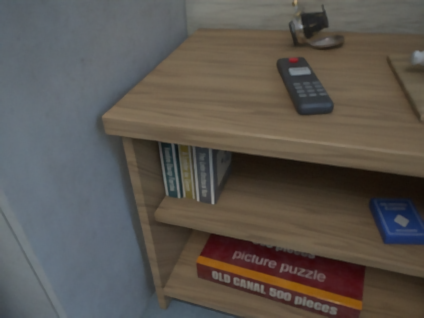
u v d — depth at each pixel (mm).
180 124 487
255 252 807
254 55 659
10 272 547
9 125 409
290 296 742
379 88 522
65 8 460
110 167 620
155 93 568
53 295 543
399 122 449
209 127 475
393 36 677
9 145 414
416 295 757
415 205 660
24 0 400
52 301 558
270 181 744
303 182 734
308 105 469
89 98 535
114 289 707
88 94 532
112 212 651
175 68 641
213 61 652
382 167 420
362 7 684
